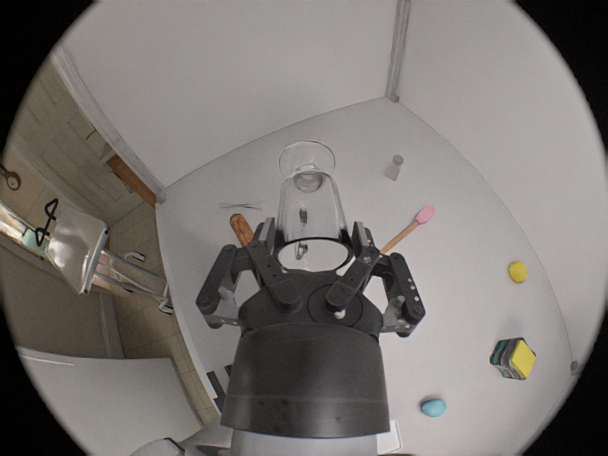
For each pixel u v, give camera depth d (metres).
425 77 0.709
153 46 0.351
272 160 0.820
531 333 0.415
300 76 0.713
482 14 0.252
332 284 0.129
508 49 0.274
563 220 0.364
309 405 0.052
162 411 0.731
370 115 0.913
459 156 0.777
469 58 0.450
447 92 0.657
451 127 0.752
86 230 0.646
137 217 1.779
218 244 0.681
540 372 0.323
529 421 0.226
